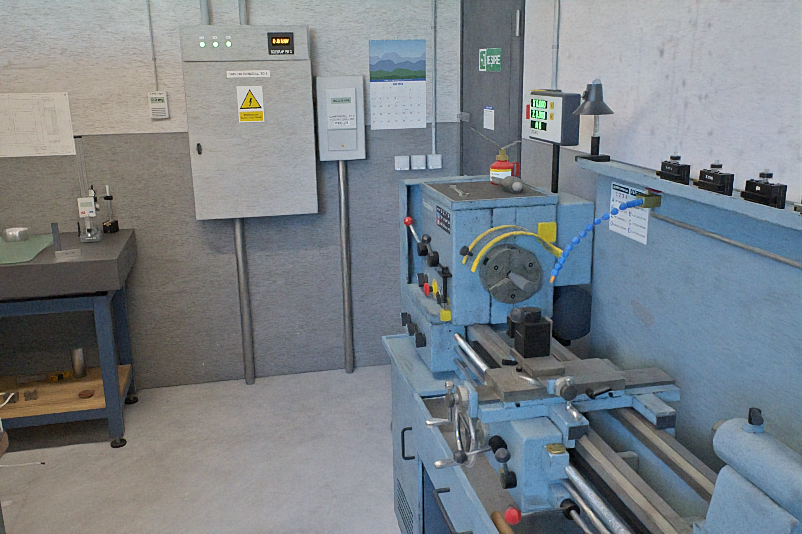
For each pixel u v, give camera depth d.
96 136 3.724
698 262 1.733
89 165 3.751
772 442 1.100
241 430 3.609
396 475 2.664
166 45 3.685
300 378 4.188
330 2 3.789
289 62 3.610
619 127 2.364
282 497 3.045
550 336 1.656
